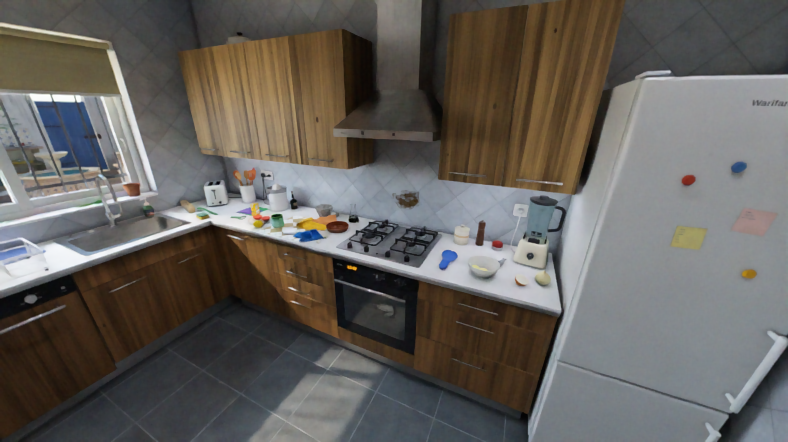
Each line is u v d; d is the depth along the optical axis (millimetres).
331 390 1798
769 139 739
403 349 1766
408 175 1976
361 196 2213
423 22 1419
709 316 932
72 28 1731
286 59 1698
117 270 1710
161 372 1894
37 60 1641
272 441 1508
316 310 2022
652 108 822
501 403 1574
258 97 1893
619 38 1278
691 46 1188
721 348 947
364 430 1571
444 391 1802
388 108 1501
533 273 1501
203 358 2012
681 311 963
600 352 1134
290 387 1812
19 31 1540
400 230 2018
